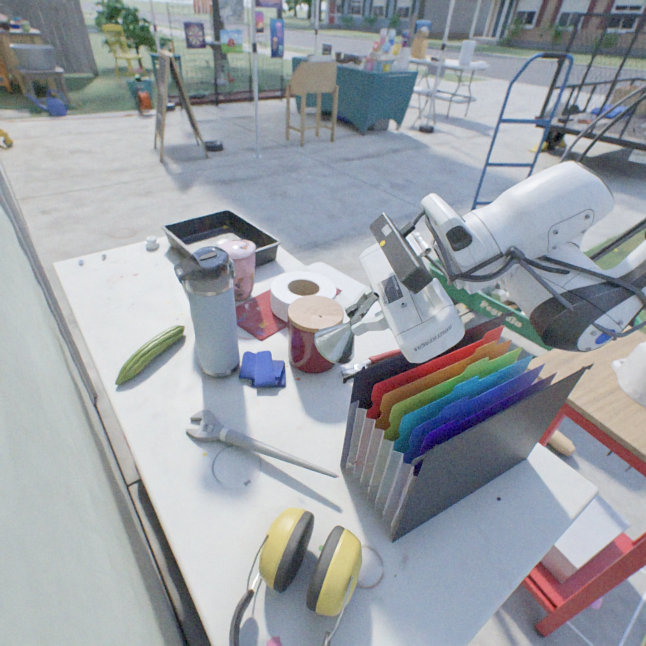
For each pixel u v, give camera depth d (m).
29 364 0.391
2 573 0.143
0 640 0.125
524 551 0.568
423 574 0.538
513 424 0.530
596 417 0.792
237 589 0.515
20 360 0.366
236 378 0.805
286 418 0.733
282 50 6.544
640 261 0.420
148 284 1.052
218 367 0.776
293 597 0.511
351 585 0.469
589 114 4.781
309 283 1.002
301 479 0.639
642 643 1.111
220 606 0.500
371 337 0.923
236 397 0.766
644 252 0.420
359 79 5.053
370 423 0.583
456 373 0.585
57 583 0.214
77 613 0.220
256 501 0.608
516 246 0.445
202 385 0.786
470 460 0.526
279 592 0.485
